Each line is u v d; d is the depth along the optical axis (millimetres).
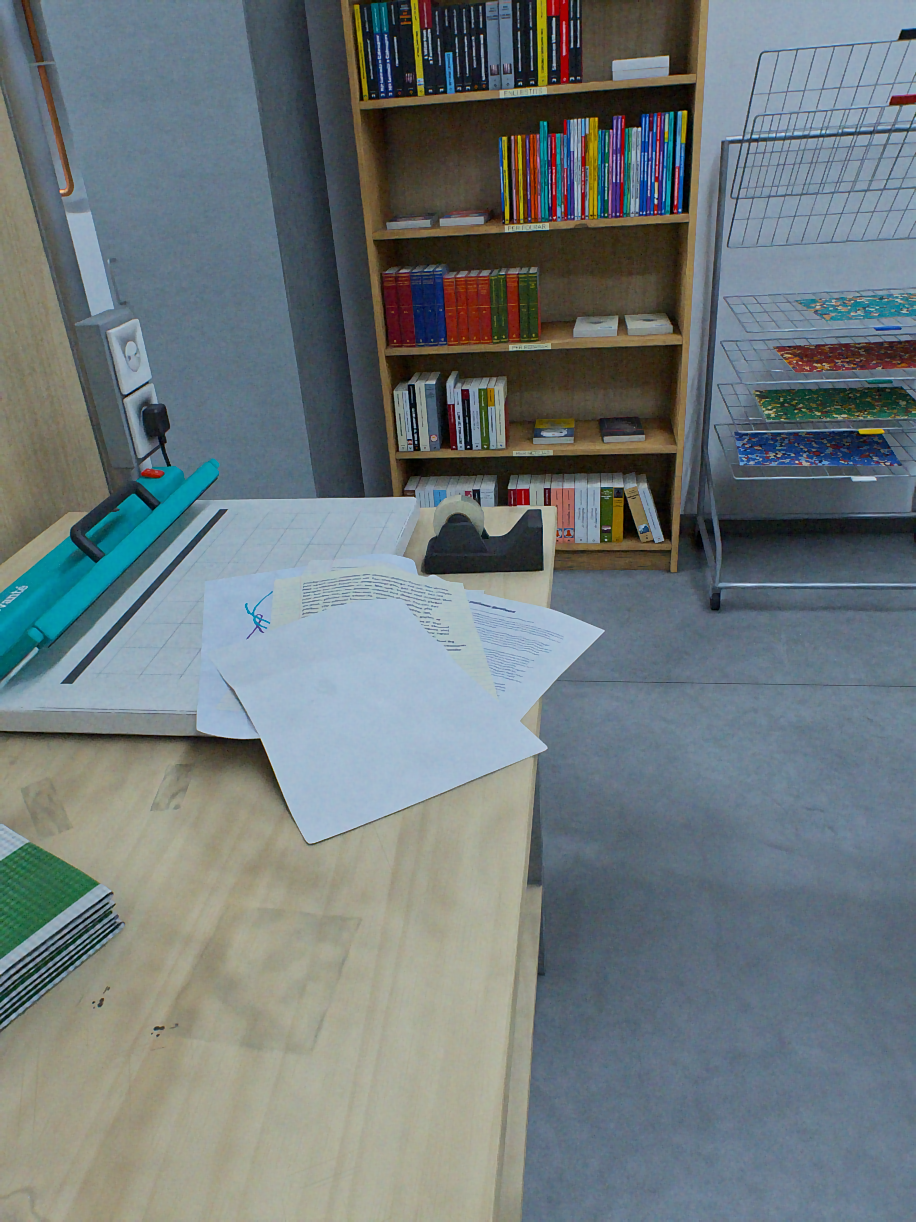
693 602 2725
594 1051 1459
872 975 1547
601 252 2740
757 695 2285
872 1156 1287
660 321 2658
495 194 2701
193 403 2593
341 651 855
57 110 2768
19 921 590
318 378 2688
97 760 797
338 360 2900
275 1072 522
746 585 2600
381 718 797
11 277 1262
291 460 2639
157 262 2412
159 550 1104
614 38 2472
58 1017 565
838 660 2398
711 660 2440
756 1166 1286
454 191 2712
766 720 2192
